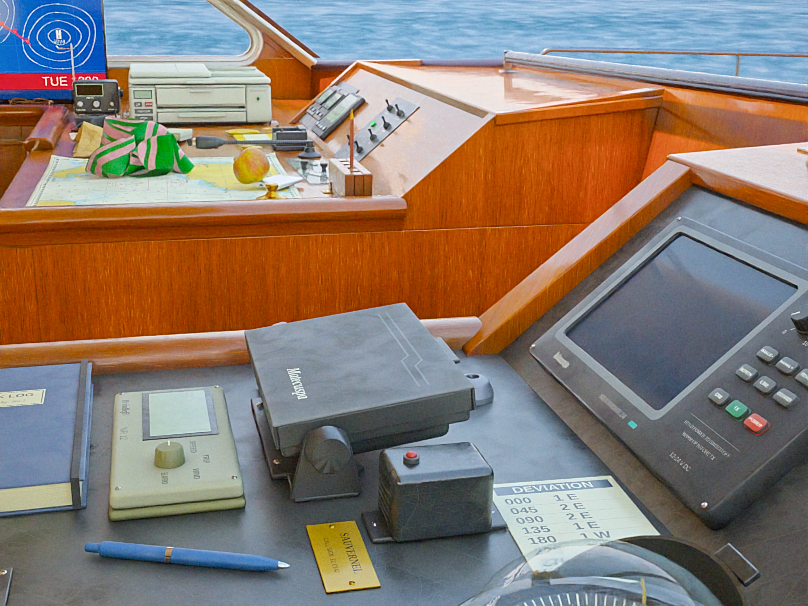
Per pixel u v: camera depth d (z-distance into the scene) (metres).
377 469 0.829
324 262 1.823
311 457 0.747
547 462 0.846
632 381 0.874
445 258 1.877
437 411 0.788
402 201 1.810
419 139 2.054
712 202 1.037
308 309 1.842
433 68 2.872
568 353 0.966
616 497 0.787
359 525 0.743
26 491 0.747
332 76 3.458
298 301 1.833
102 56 3.210
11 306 1.712
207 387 0.927
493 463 0.843
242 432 0.892
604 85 2.109
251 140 2.386
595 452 0.864
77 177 2.112
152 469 0.771
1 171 3.038
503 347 1.093
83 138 2.434
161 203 1.741
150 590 0.659
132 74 2.818
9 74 3.161
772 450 0.707
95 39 3.191
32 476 0.755
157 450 0.774
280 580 0.673
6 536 0.719
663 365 0.862
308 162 2.298
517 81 2.318
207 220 1.729
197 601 0.648
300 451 0.766
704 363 0.829
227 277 1.789
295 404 0.791
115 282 1.745
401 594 0.660
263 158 2.005
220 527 0.737
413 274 1.871
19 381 0.931
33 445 0.805
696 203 1.056
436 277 1.883
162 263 1.754
